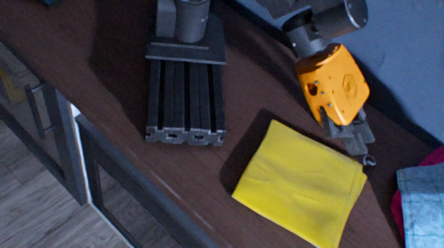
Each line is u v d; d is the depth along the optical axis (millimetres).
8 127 1315
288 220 570
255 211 581
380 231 595
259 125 681
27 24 738
